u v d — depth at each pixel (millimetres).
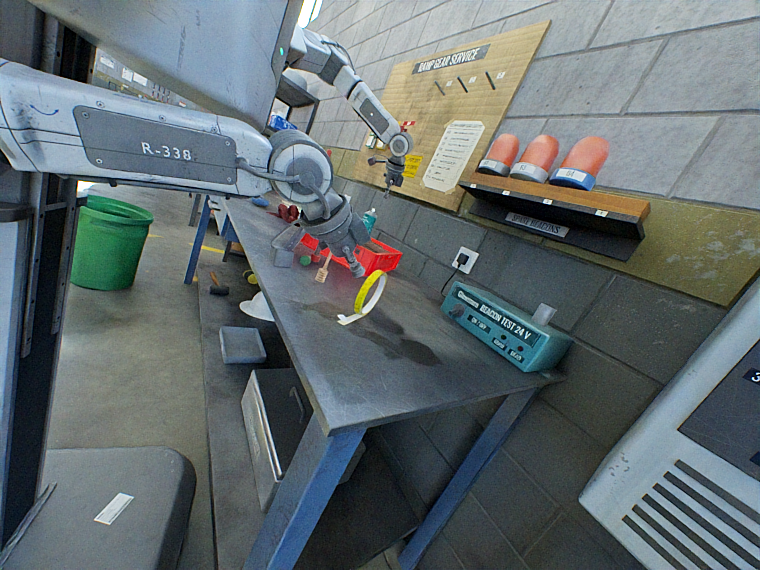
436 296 954
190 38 236
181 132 218
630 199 596
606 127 746
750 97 562
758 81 557
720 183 572
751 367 342
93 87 207
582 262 737
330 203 307
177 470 688
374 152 1587
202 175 241
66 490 571
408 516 900
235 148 240
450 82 1208
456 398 356
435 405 321
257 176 251
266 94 319
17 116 173
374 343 401
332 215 320
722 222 561
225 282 1851
